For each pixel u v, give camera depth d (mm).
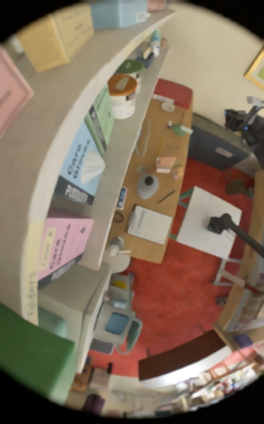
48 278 176
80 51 72
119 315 745
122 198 712
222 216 700
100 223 356
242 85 539
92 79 67
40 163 61
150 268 1549
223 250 840
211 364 791
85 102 73
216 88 702
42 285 160
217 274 1463
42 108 65
